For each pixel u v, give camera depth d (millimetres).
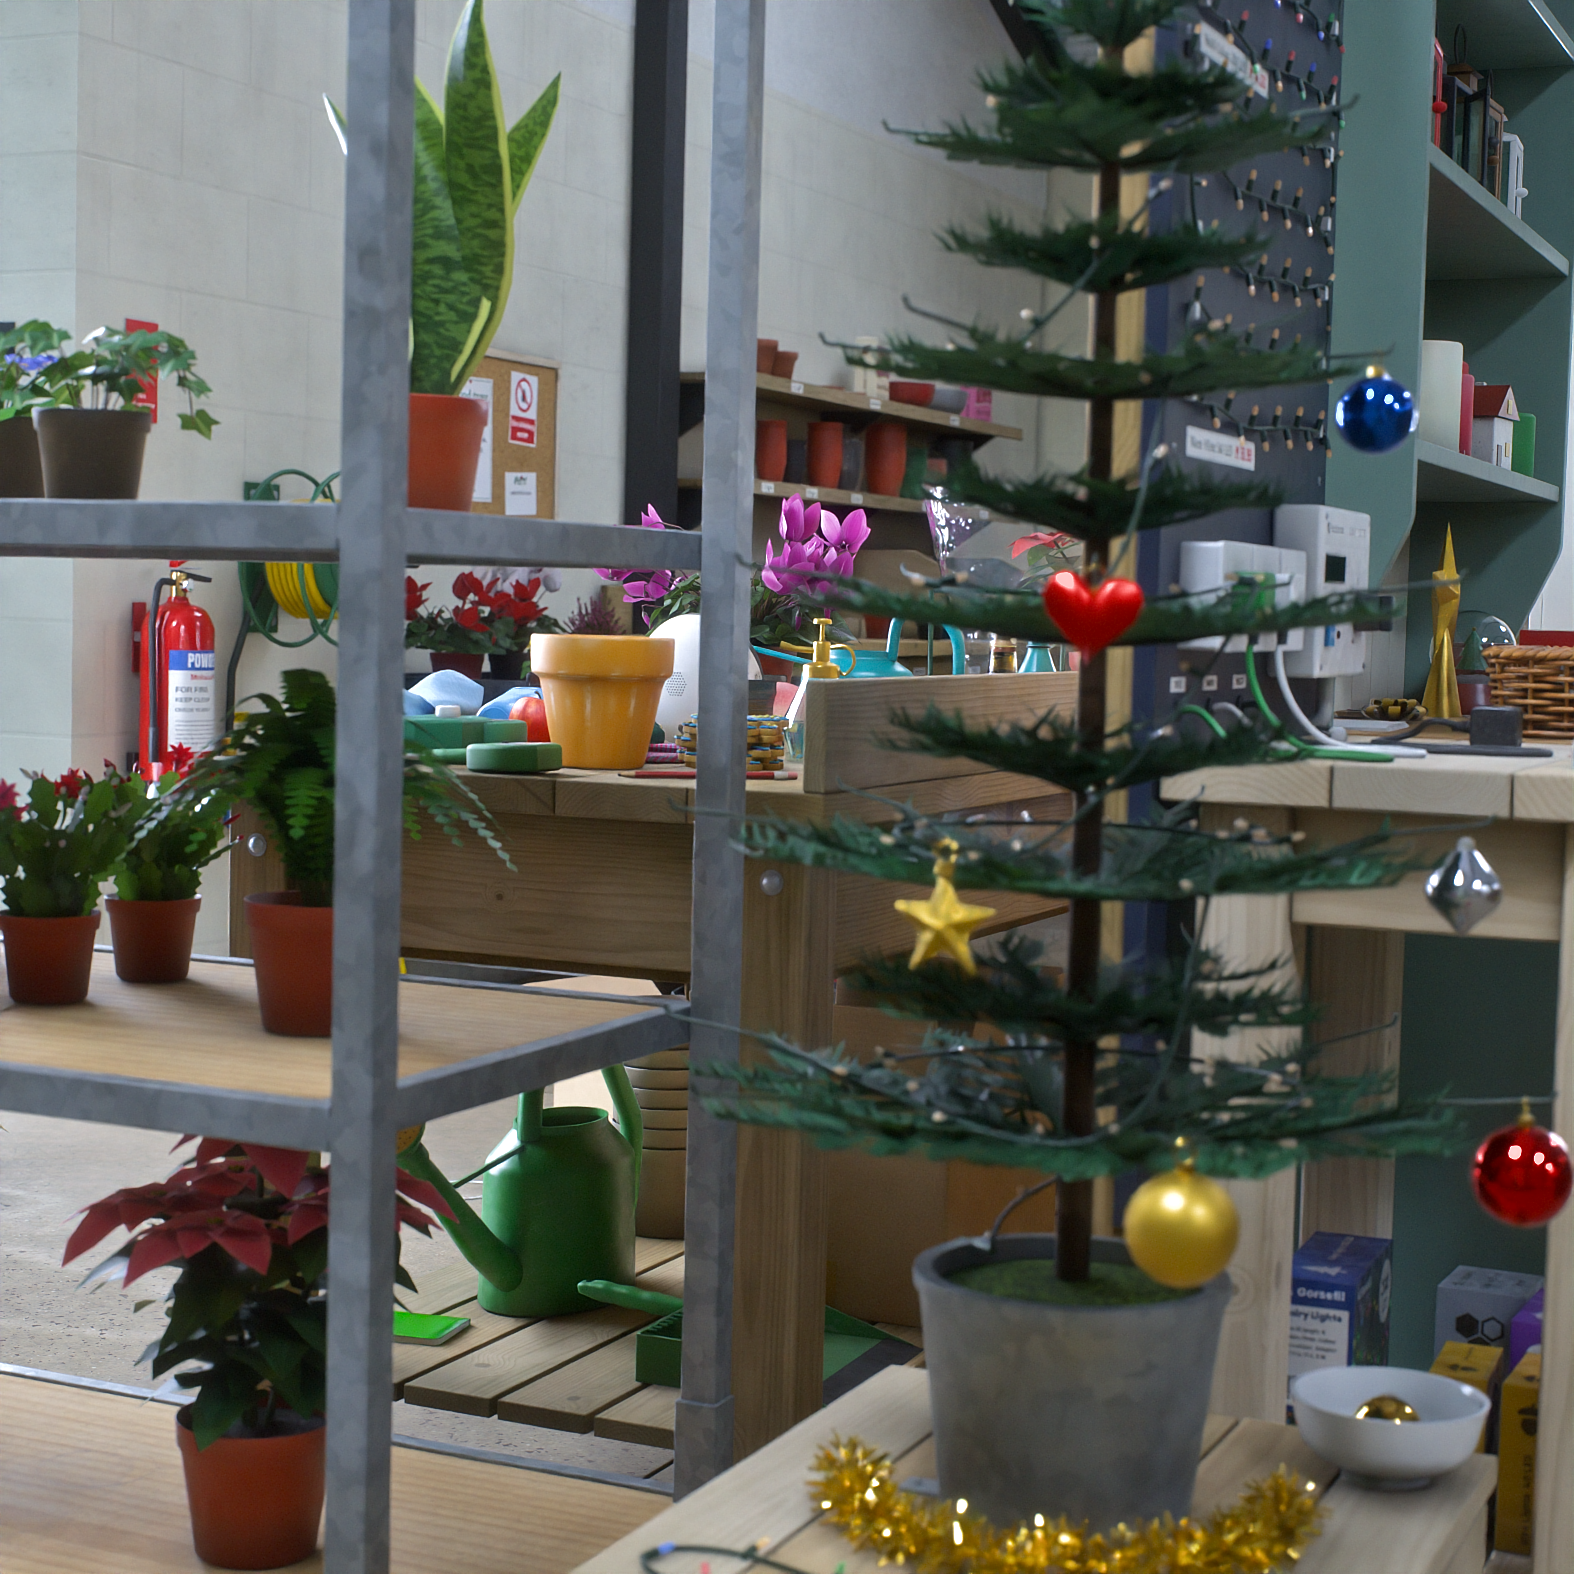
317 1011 2070
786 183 8046
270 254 5708
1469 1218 2503
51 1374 2598
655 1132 3196
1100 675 1636
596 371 7038
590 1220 2877
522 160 2209
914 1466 1763
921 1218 2844
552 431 6812
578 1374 2647
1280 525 2278
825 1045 2447
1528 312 3345
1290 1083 1647
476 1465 2372
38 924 2183
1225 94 1641
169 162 5382
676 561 2199
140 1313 3568
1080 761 1572
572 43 6832
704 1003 2255
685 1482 2281
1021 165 1653
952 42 9210
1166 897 1508
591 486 7046
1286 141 1592
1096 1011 1550
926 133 1669
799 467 7823
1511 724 2228
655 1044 2210
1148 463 1531
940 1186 2833
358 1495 1783
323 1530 2196
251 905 2075
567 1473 2348
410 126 1745
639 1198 3218
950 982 1630
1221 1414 2037
